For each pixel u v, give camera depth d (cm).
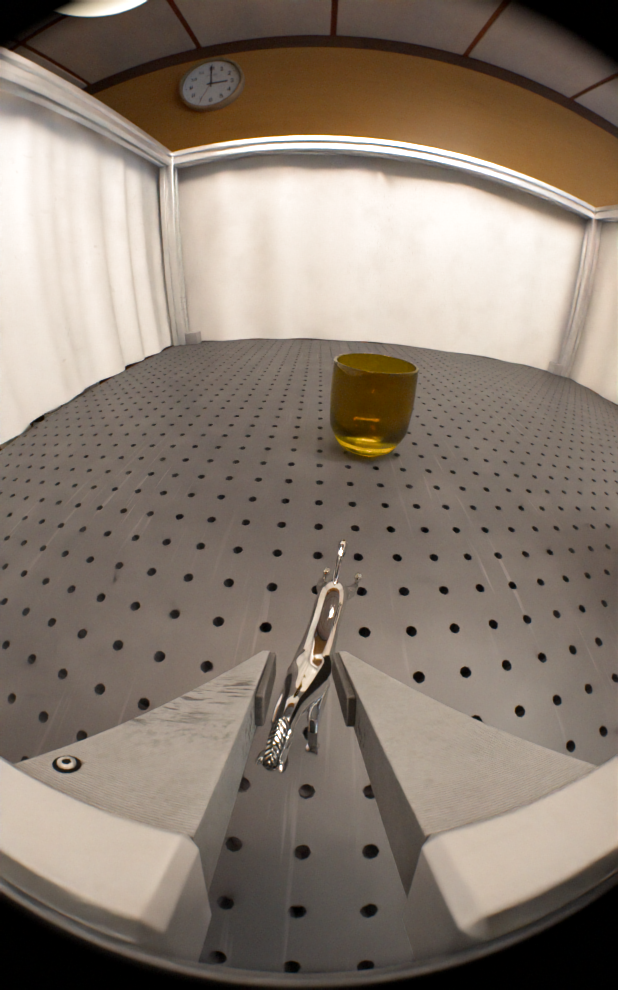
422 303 72.8
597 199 65.3
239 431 31.6
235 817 6.5
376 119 69.2
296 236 65.7
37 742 7.1
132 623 13.4
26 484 23.2
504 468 26.0
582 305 58.4
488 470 25.7
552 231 52.0
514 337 73.4
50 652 11.0
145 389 45.5
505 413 38.8
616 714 6.9
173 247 63.3
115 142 33.0
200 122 71.9
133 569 16.4
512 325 71.6
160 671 11.4
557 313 65.4
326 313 78.0
